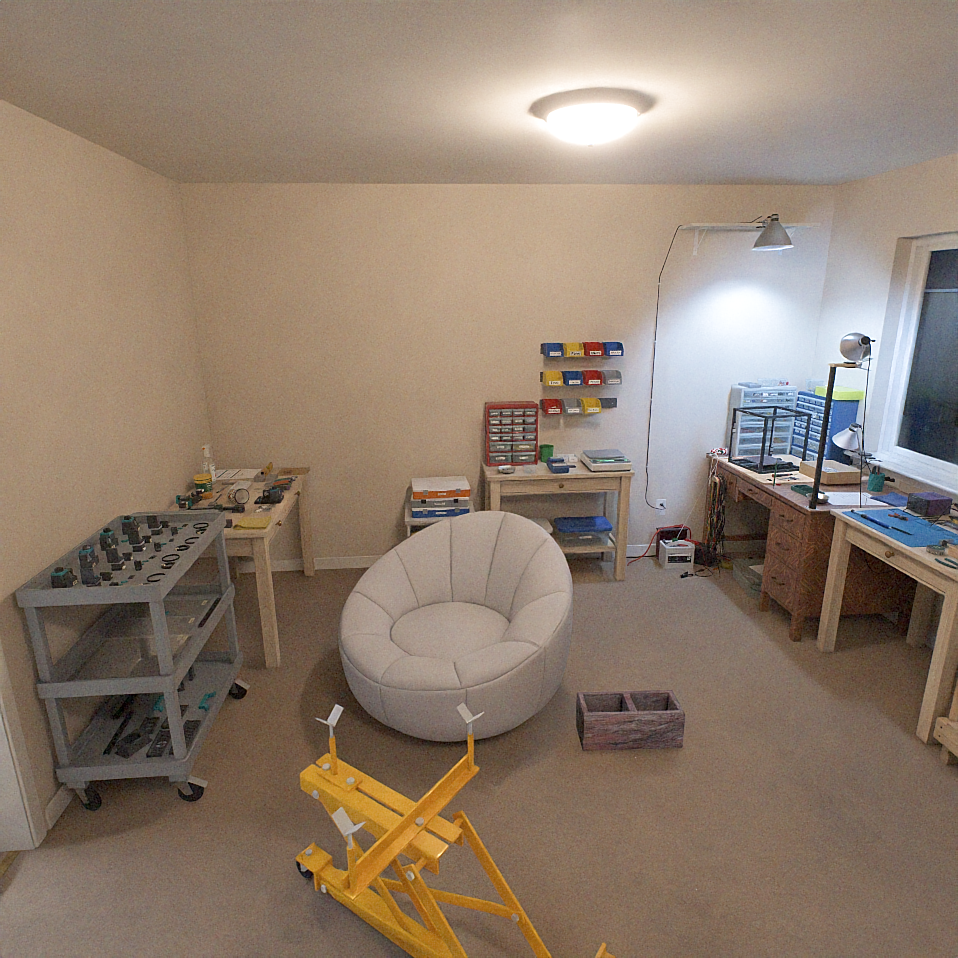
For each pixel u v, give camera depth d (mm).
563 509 4389
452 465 4240
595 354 3966
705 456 4368
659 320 4089
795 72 1930
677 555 4275
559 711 2840
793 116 2410
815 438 3973
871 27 1608
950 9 1510
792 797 2342
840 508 3200
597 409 4063
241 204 3709
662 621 3613
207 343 3904
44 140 2345
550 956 1620
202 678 2803
